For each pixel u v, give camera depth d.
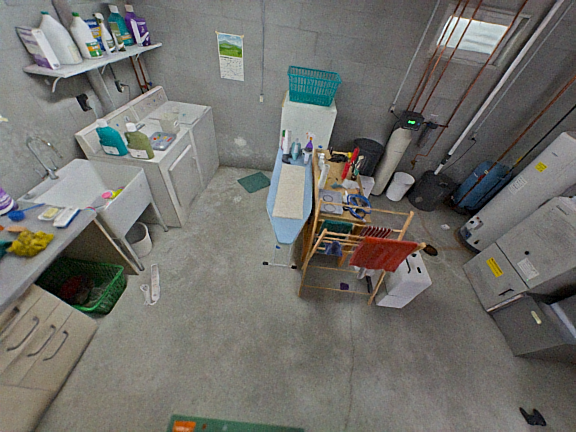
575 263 1.626
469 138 2.887
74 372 1.560
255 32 2.289
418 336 2.025
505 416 1.676
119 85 2.214
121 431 1.388
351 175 2.319
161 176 2.007
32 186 1.605
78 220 1.400
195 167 2.580
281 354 1.797
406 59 2.352
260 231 2.673
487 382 1.825
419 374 1.811
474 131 2.835
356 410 1.603
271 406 1.564
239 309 2.007
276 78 2.590
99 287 1.988
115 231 1.704
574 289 1.854
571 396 1.819
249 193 3.133
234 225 2.690
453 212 3.391
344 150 3.193
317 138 2.579
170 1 2.160
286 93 2.572
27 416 1.236
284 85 2.634
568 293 1.909
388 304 2.106
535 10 1.994
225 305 2.016
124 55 1.919
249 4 2.134
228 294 2.091
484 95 2.534
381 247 1.467
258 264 2.354
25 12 1.414
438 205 3.470
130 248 1.919
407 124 2.589
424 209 3.289
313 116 2.398
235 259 2.363
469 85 2.475
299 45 2.340
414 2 2.030
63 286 1.790
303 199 1.836
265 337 1.871
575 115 2.321
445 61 2.335
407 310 2.190
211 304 2.008
